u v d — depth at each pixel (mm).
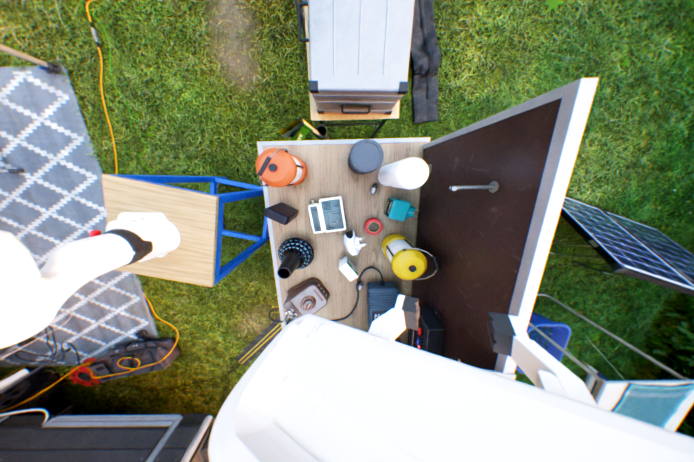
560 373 76
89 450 1093
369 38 504
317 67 522
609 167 1209
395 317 122
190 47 1051
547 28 1012
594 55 1052
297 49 1051
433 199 445
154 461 1052
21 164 1217
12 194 1267
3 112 1135
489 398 68
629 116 1121
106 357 1506
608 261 830
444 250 401
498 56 1055
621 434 55
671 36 1025
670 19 1003
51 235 1342
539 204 203
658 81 1083
